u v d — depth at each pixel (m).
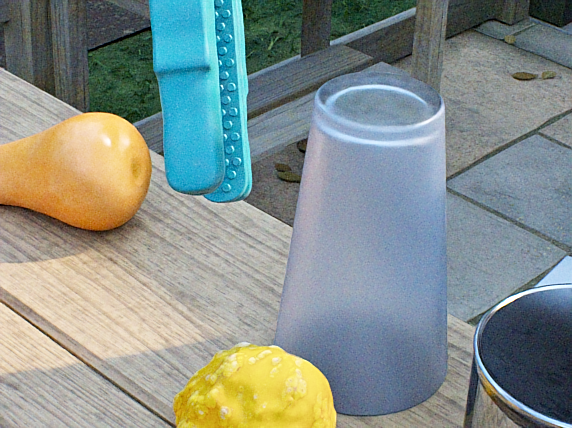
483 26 3.032
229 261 0.761
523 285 2.173
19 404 0.650
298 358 0.581
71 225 0.771
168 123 0.413
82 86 2.005
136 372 0.674
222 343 0.697
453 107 2.684
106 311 0.717
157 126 2.107
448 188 2.423
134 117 2.729
